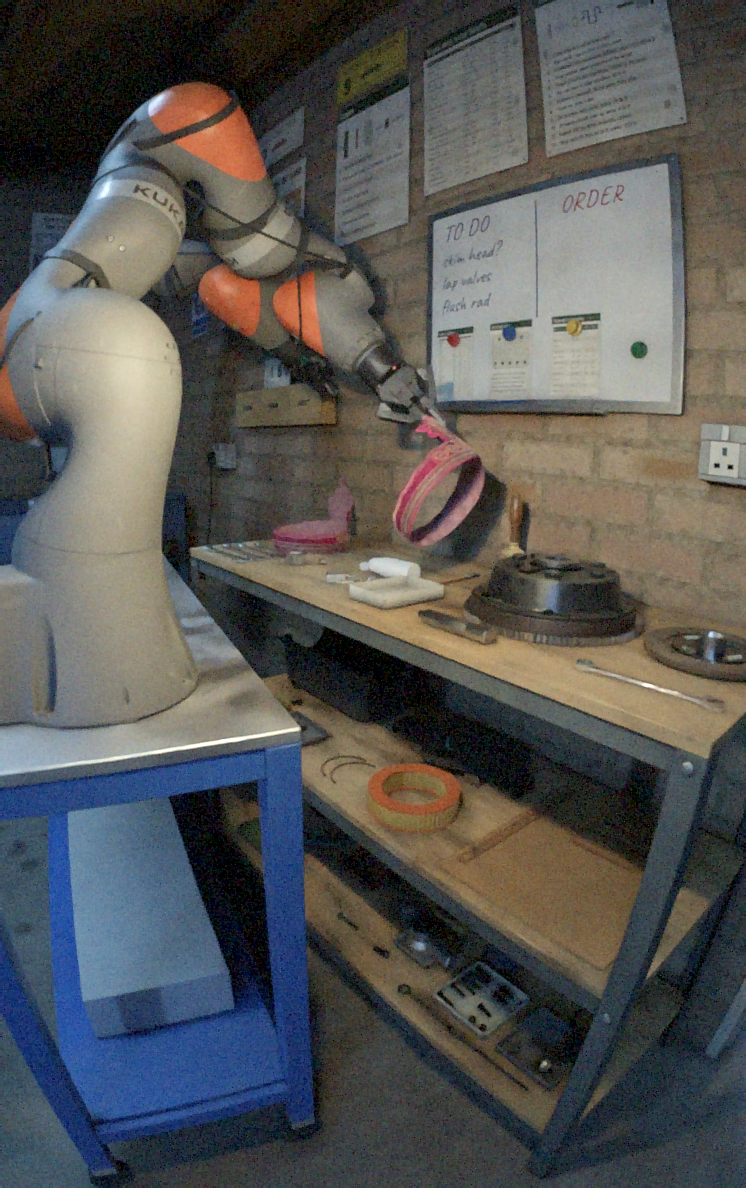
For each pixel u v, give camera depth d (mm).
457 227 1147
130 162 617
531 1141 798
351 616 914
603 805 1010
